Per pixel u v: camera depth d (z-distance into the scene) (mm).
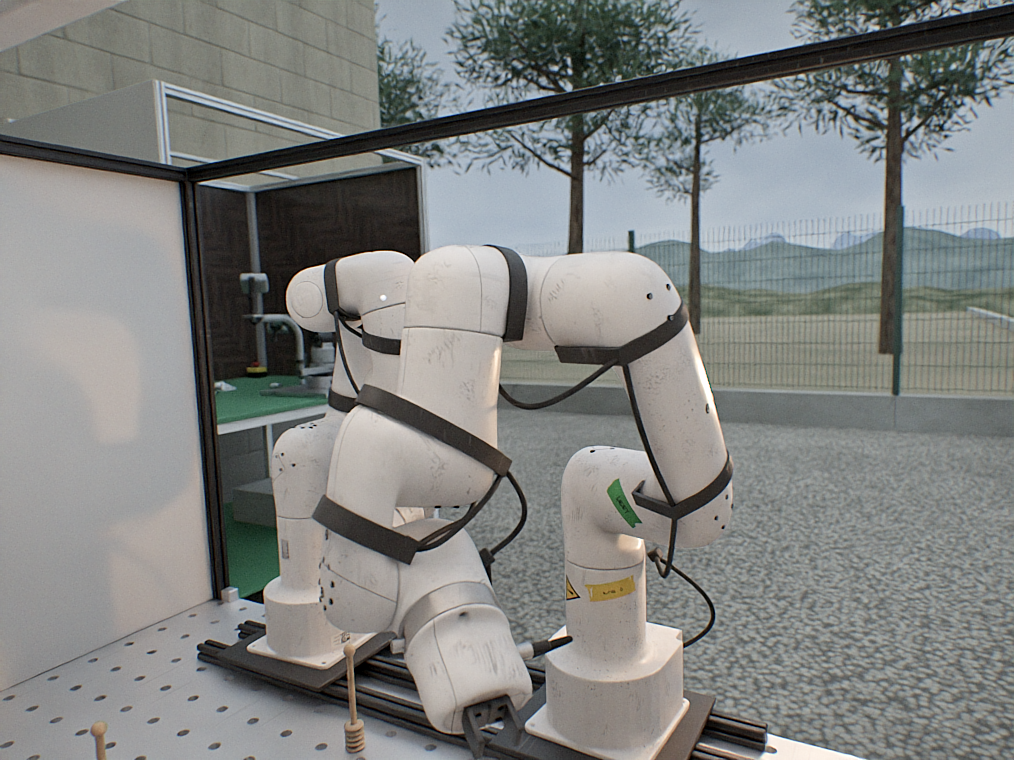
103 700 829
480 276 518
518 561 3242
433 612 479
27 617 881
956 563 3046
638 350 506
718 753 663
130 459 994
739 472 4799
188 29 3558
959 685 2094
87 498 943
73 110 2187
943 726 1897
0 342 847
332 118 4427
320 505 508
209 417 1083
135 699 829
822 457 5172
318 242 3508
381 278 785
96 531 954
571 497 668
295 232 3575
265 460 3807
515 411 8006
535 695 762
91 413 944
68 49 3070
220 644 918
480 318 517
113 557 976
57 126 2236
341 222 3422
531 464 5254
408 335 525
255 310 2557
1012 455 5039
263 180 3983
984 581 2846
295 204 3554
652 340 507
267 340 3759
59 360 907
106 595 969
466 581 502
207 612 1068
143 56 3361
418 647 474
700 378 547
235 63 3802
